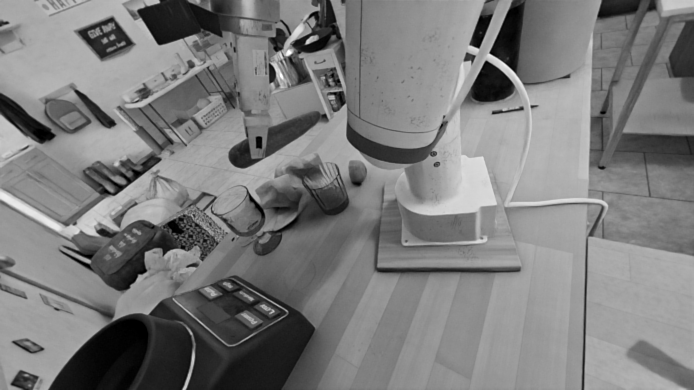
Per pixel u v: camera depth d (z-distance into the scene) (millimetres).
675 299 296
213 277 548
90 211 3301
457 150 337
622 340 287
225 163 3017
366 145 223
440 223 383
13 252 1274
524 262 374
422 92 170
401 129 197
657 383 258
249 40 296
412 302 385
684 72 1628
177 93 4098
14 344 661
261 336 308
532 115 579
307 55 2210
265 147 374
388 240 458
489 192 369
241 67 307
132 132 3721
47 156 2943
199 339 296
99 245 2106
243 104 330
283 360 340
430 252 417
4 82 2774
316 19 4282
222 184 2701
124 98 3489
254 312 348
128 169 3745
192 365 275
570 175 446
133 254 1262
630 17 2423
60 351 758
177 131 3720
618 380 267
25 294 939
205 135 3879
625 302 308
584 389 271
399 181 442
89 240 2152
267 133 356
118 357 305
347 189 605
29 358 648
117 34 3419
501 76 604
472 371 309
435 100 176
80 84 3229
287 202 593
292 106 2892
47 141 3086
